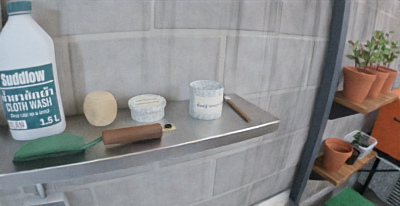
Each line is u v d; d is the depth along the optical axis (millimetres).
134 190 649
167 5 504
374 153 1136
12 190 465
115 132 378
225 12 578
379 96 952
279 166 964
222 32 596
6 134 378
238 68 663
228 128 478
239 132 472
